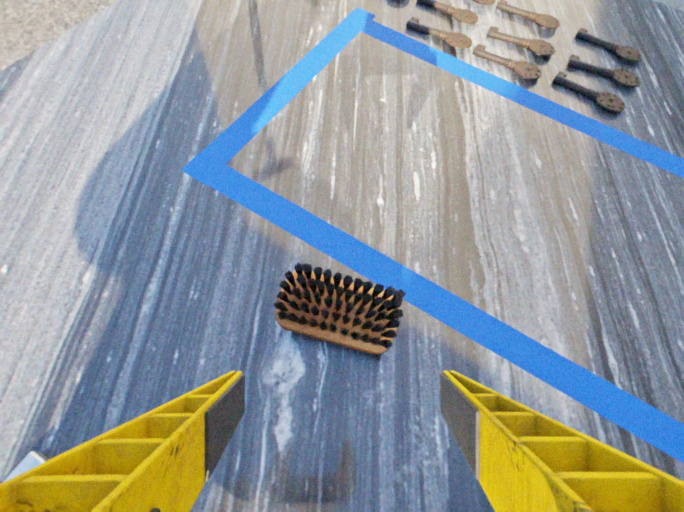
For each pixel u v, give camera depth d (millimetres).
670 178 521
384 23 621
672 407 386
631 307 431
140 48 549
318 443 345
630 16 684
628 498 75
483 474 108
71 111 489
